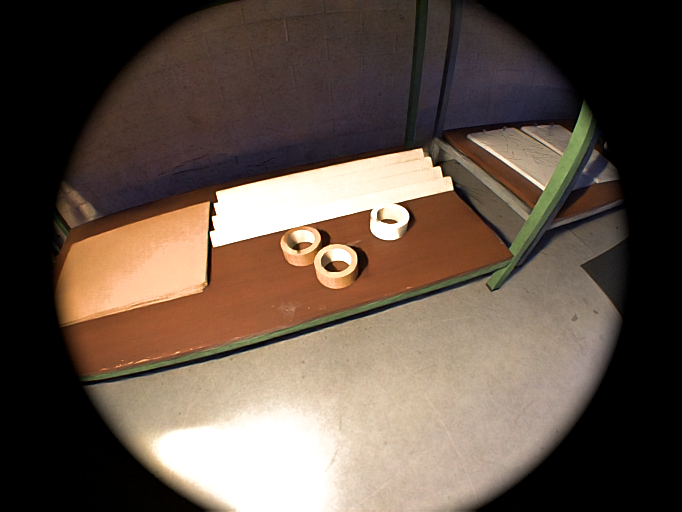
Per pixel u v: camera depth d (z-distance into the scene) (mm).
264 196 843
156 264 679
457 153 974
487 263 634
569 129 1094
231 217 782
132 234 776
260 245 726
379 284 614
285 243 658
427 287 625
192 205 883
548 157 874
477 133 1012
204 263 670
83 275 670
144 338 550
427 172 876
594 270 790
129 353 525
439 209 782
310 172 912
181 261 681
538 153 894
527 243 609
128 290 624
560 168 457
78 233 842
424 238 705
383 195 803
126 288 628
